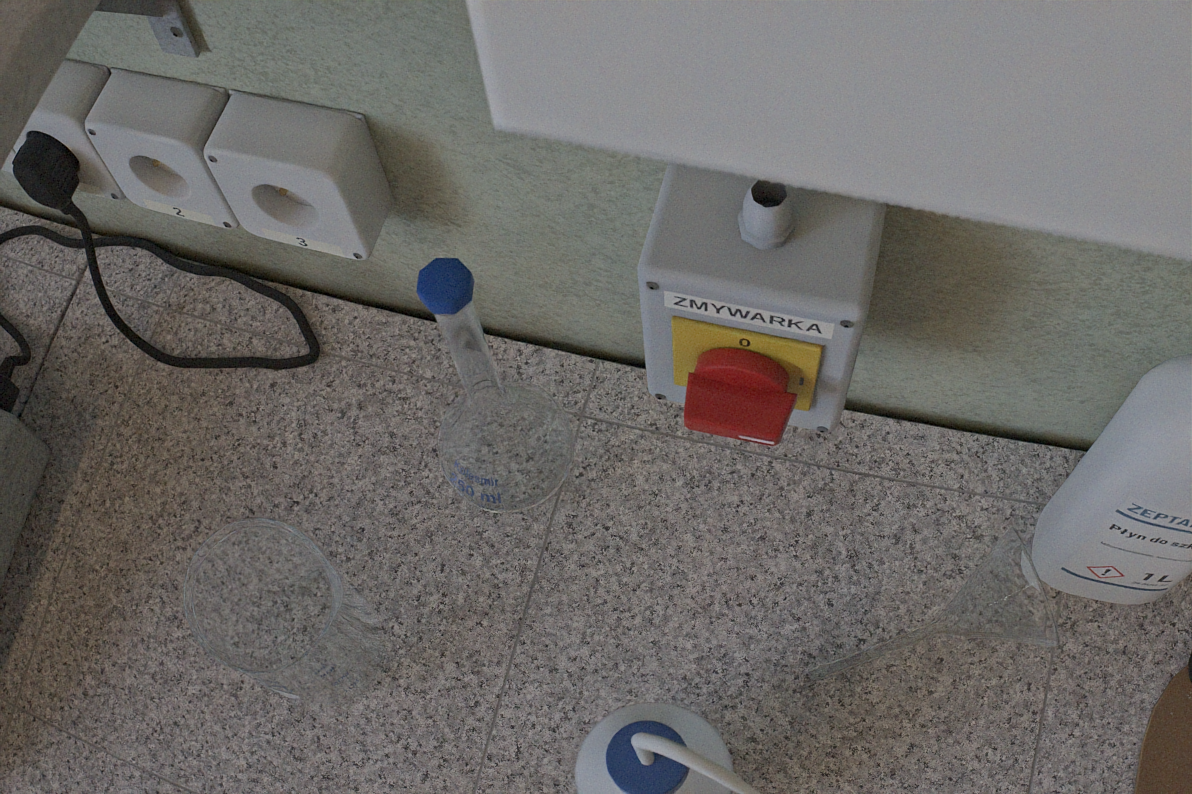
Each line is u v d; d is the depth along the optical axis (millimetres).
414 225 661
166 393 702
